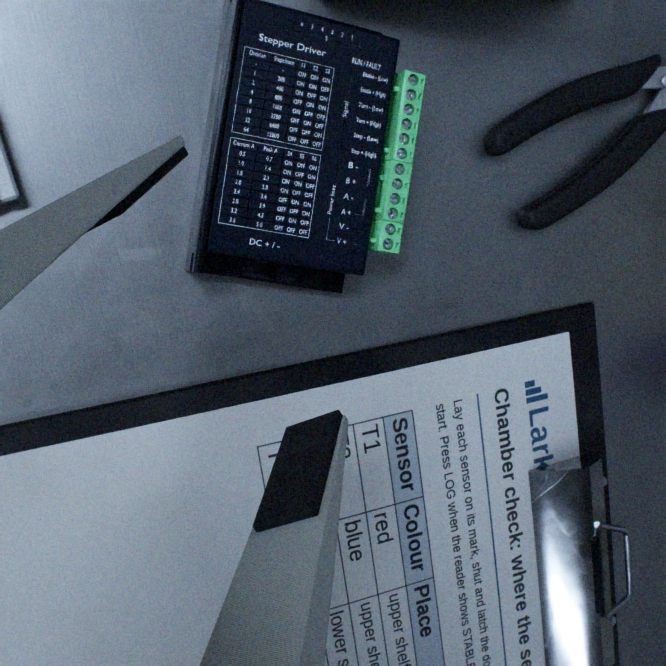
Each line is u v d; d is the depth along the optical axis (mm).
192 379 269
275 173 241
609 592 324
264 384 274
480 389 301
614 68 298
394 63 249
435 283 294
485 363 301
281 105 239
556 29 298
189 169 260
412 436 294
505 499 311
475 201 295
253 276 262
